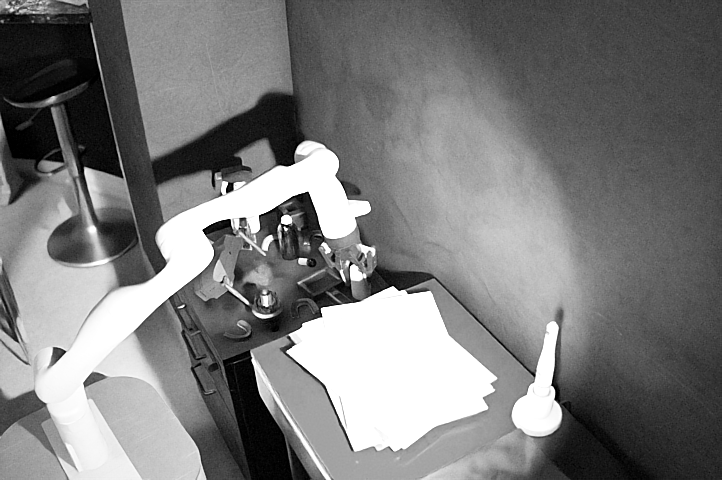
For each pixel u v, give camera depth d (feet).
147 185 6.775
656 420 3.491
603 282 3.565
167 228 4.703
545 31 3.354
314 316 5.538
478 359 4.365
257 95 6.346
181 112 6.063
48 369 4.773
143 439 5.702
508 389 4.164
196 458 5.554
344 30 5.217
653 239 3.158
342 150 5.938
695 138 2.763
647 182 3.084
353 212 5.338
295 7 5.867
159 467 5.479
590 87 3.213
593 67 3.152
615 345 3.624
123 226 9.669
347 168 5.963
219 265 5.559
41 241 9.605
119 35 5.765
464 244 4.681
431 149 4.670
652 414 3.507
